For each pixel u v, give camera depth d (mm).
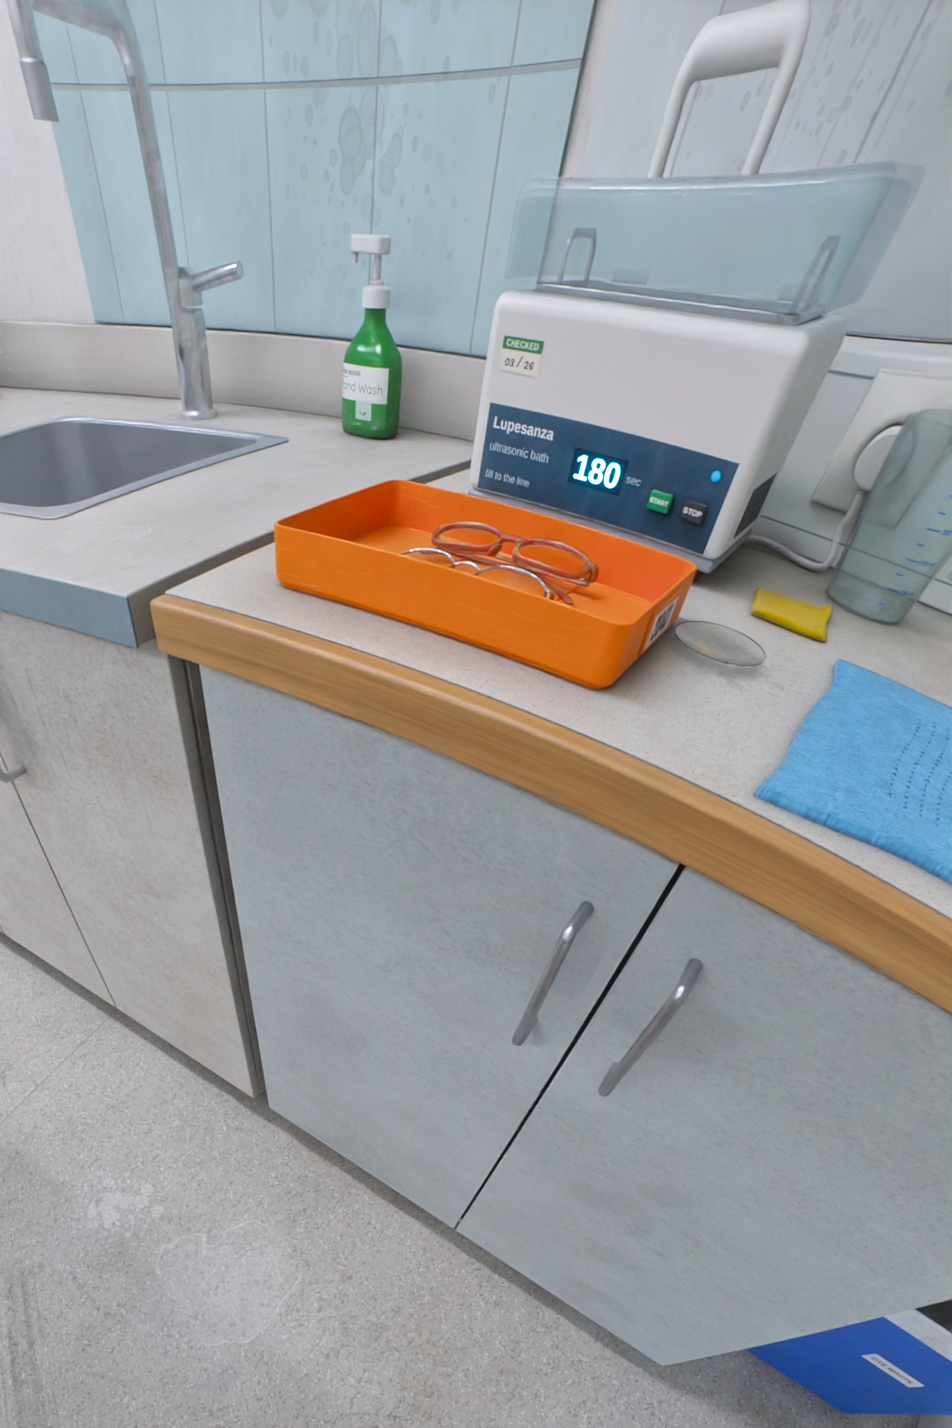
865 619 428
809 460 436
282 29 470
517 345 358
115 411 712
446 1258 1100
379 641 352
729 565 459
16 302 751
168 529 451
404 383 605
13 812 816
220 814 612
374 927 561
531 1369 1017
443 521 420
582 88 414
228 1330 1038
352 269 547
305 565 365
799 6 258
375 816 459
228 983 827
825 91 371
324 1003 718
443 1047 641
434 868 465
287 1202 1141
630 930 401
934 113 360
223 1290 1068
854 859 275
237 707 451
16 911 1127
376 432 603
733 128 391
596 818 327
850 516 432
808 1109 415
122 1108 1221
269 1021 840
